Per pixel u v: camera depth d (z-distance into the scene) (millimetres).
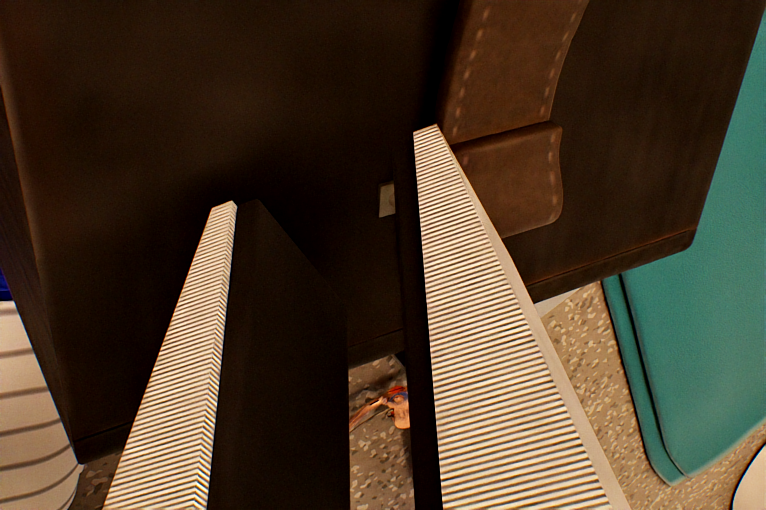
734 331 410
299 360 65
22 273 96
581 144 112
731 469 524
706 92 119
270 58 83
